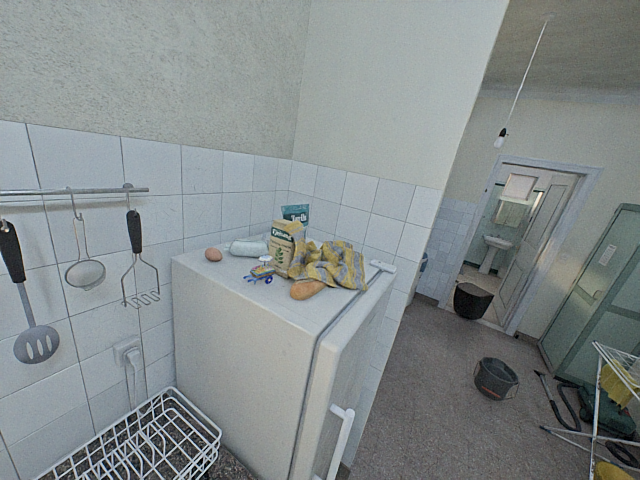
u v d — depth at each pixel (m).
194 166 0.771
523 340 3.241
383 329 1.144
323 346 0.526
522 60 2.204
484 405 2.171
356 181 1.049
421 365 2.494
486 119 2.931
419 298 3.798
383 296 0.821
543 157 2.760
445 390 2.251
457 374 2.464
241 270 0.745
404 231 0.997
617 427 2.040
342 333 0.561
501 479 1.639
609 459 1.904
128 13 0.534
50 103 0.479
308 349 0.550
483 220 5.488
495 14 0.727
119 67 0.549
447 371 2.479
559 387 2.499
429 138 0.881
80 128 0.525
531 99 2.703
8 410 0.567
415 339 2.870
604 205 2.610
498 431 1.961
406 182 0.952
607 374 1.659
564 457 1.856
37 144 0.481
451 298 4.037
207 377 0.803
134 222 0.599
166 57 0.619
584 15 1.549
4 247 0.437
